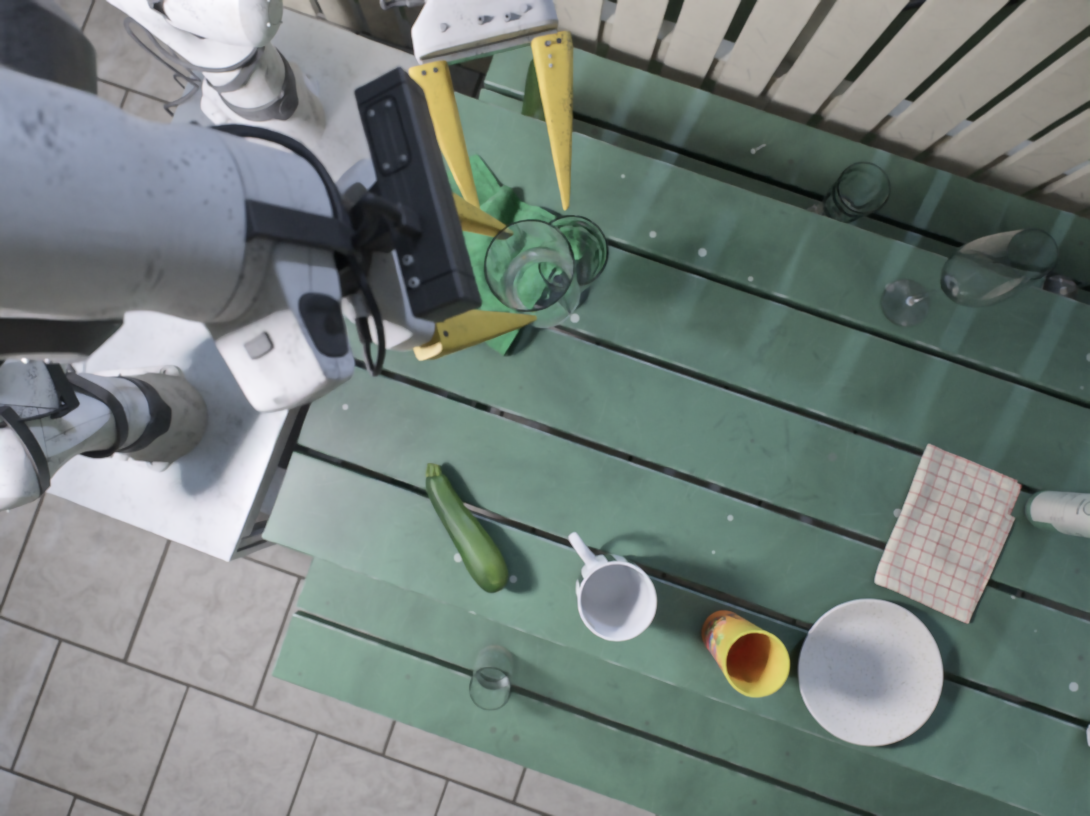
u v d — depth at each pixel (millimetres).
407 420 895
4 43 259
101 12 1671
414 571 884
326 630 1167
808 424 893
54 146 206
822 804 1149
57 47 278
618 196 909
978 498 883
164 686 1587
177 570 1601
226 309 280
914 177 1205
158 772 1578
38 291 219
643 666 877
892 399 894
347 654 1165
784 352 898
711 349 898
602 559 791
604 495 889
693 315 901
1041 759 870
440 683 1162
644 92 1214
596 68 1217
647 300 902
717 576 883
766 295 917
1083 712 872
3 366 688
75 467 1073
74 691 1587
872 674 867
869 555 884
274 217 268
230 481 1071
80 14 1671
